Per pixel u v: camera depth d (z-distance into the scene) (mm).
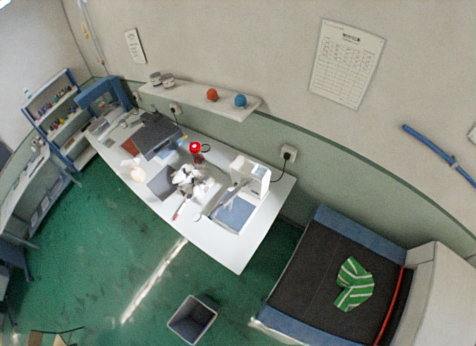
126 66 1171
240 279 1445
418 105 359
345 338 552
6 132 824
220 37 612
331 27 368
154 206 1012
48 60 1018
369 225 984
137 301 1282
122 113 1582
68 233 1636
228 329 1179
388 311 542
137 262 1515
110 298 1256
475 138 218
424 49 220
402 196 656
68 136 1947
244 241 886
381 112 484
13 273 991
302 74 576
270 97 753
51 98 1382
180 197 1044
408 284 580
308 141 825
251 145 1125
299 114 735
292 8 380
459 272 353
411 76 315
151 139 1068
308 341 550
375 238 803
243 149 1212
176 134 1101
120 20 719
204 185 1050
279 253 1566
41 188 1702
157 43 799
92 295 1235
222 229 927
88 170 2261
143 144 1048
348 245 813
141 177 1097
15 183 1134
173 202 1026
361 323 561
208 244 881
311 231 879
